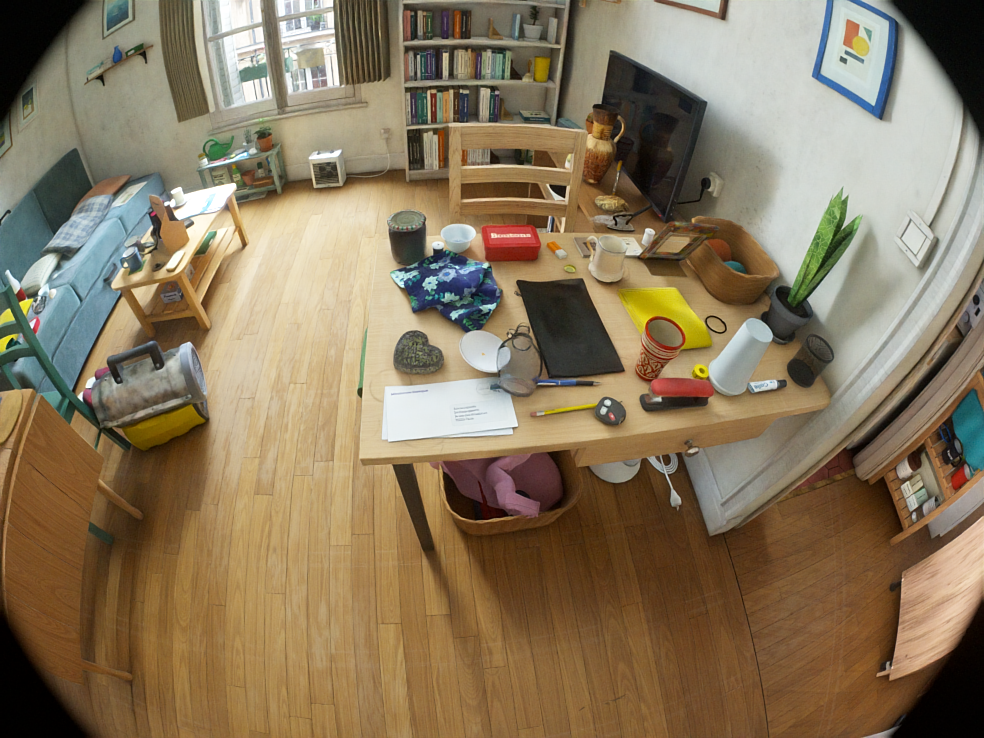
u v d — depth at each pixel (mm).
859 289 684
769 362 849
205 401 1539
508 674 1033
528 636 1111
